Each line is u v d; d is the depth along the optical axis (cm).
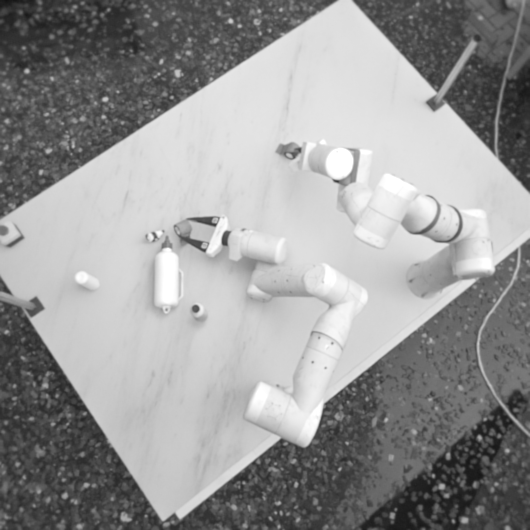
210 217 164.4
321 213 177.3
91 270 170.6
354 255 174.0
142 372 163.2
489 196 180.2
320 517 237.7
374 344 167.1
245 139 183.2
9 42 292.6
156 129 183.3
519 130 286.7
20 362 250.3
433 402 251.1
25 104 283.6
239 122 184.7
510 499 241.4
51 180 273.5
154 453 157.6
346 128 185.1
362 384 251.7
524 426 249.4
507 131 286.4
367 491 240.5
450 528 237.9
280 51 192.0
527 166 281.4
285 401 122.1
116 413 160.1
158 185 178.3
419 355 256.3
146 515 235.9
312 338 126.4
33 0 299.5
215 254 161.3
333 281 123.9
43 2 299.3
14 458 240.6
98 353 164.3
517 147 284.2
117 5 300.0
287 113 186.0
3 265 170.3
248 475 241.2
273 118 185.4
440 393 252.2
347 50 192.7
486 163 183.2
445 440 247.0
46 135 278.9
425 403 250.9
